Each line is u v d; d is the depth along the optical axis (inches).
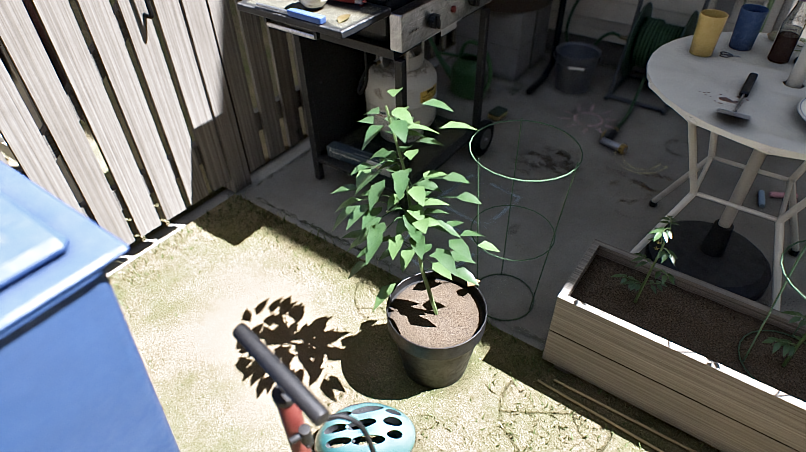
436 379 59.80
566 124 106.10
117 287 74.25
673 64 61.78
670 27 105.09
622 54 111.90
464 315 58.54
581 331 57.27
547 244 79.84
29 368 28.17
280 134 94.21
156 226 79.75
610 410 59.18
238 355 65.56
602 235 81.19
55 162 64.29
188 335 67.97
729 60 62.39
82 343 30.31
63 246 28.26
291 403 35.51
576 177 92.57
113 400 34.17
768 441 50.61
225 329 68.55
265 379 62.88
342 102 91.04
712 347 53.05
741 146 99.23
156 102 72.25
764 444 51.09
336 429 58.08
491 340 66.74
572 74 112.21
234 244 80.80
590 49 115.19
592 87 117.93
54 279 27.39
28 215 29.69
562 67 112.72
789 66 60.96
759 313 55.22
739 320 55.58
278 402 35.15
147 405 37.05
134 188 74.36
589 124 105.97
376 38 69.47
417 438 57.18
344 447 51.87
